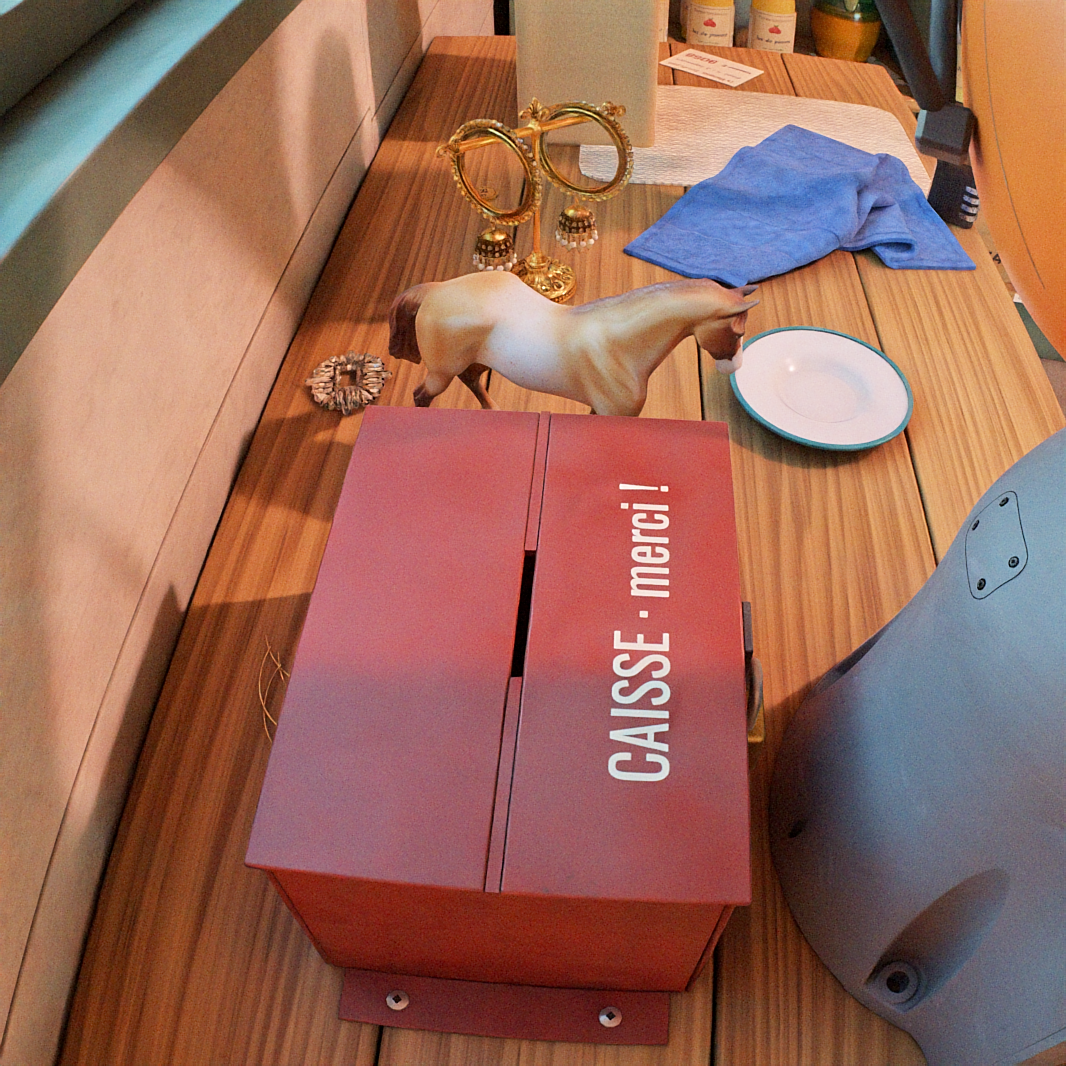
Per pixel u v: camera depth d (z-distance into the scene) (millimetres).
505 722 344
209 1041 375
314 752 336
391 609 377
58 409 387
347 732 341
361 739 339
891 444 615
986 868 315
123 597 461
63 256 356
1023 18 153
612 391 503
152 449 486
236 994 391
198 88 461
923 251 768
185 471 531
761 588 539
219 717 488
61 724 399
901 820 349
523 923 331
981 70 174
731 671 356
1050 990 287
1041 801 285
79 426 407
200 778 465
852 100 992
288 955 405
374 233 790
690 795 323
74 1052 365
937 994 349
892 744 357
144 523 482
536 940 345
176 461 518
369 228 796
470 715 346
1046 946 294
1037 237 172
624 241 775
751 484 592
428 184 845
